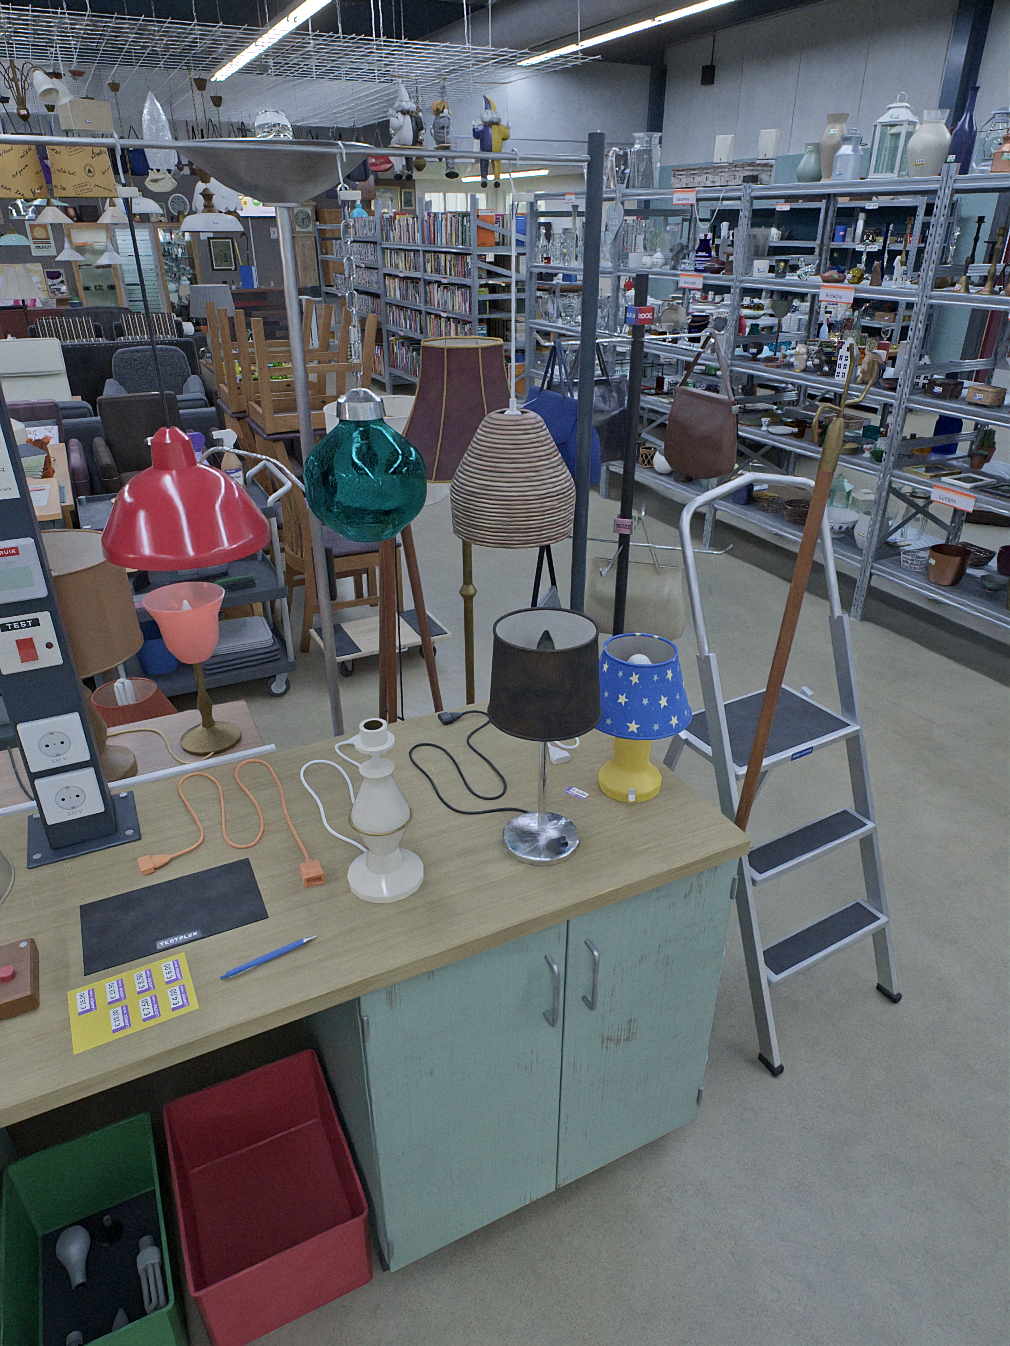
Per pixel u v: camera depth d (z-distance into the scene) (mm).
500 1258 1649
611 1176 1790
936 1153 1834
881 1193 1759
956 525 4309
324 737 3315
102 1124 1893
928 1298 1587
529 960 1332
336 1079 1662
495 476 1434
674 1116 1748
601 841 1416
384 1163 1387
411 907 1280
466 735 1708
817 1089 1970
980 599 3733
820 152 4050
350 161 1382
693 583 1844
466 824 1456
